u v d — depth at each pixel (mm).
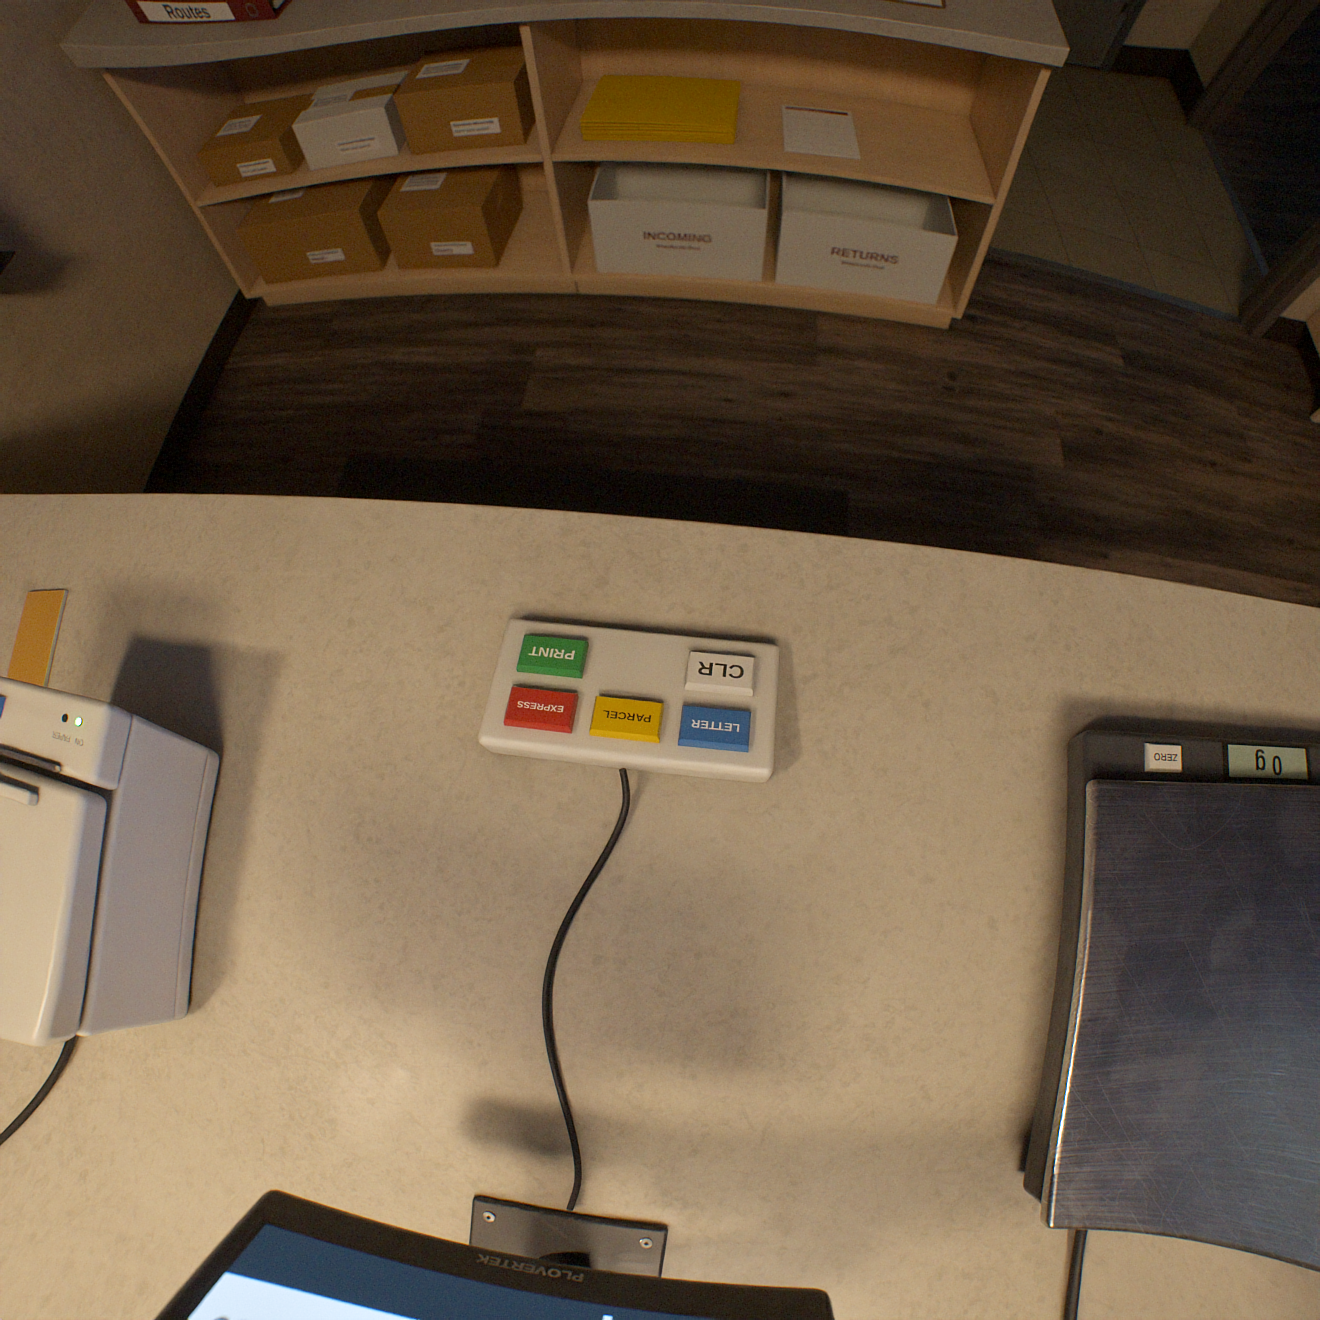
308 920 439
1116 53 2168
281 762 475
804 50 1282
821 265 1545
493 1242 358
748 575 507
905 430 1613
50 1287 356
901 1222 359
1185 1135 317
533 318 1757
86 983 318
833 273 1562
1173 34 2094
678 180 1678
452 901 443
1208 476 1563
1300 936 349
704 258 1575
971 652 484
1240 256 1855
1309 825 372
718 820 455
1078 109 2130
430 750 475
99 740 341
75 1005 303
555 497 1570
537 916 439
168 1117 387
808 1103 393
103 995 325
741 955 427
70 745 339
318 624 507
